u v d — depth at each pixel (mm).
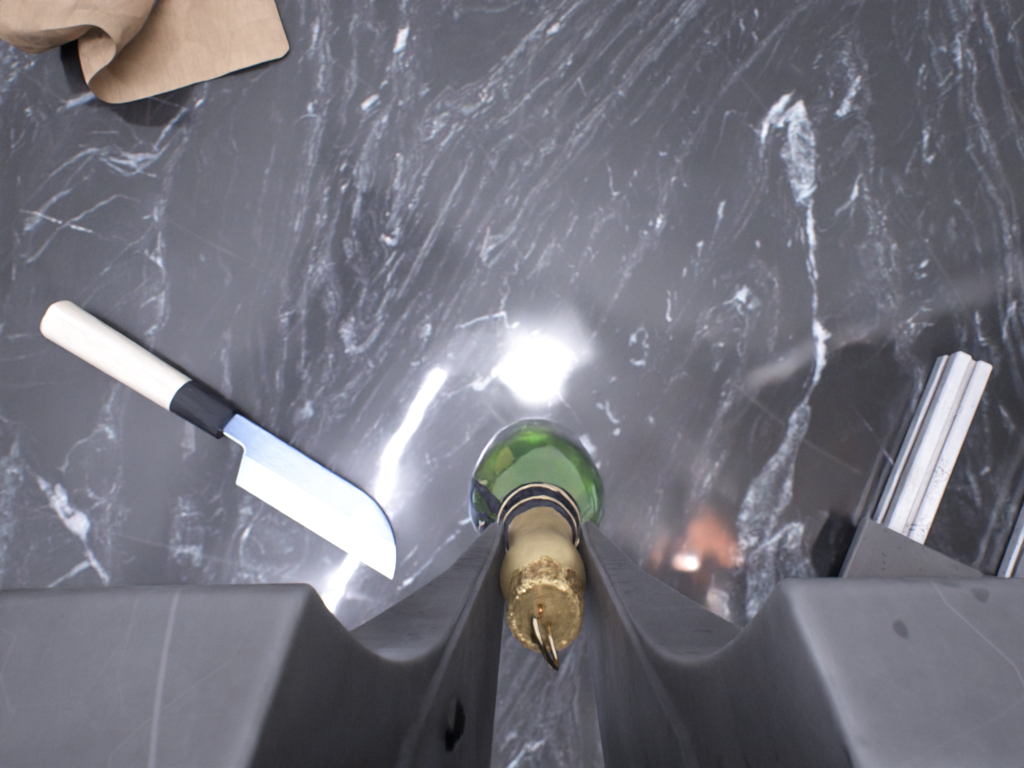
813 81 417
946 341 392
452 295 397
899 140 411
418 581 371
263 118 414
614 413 386
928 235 402
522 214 404
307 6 426
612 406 386
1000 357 391
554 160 410
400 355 391
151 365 372
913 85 417
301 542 375
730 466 381
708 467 381
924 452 362
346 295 397
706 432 384
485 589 107
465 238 402
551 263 400
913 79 417
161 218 404
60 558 374
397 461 382
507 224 403
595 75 418
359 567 373
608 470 381
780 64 419
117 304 396
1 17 378
